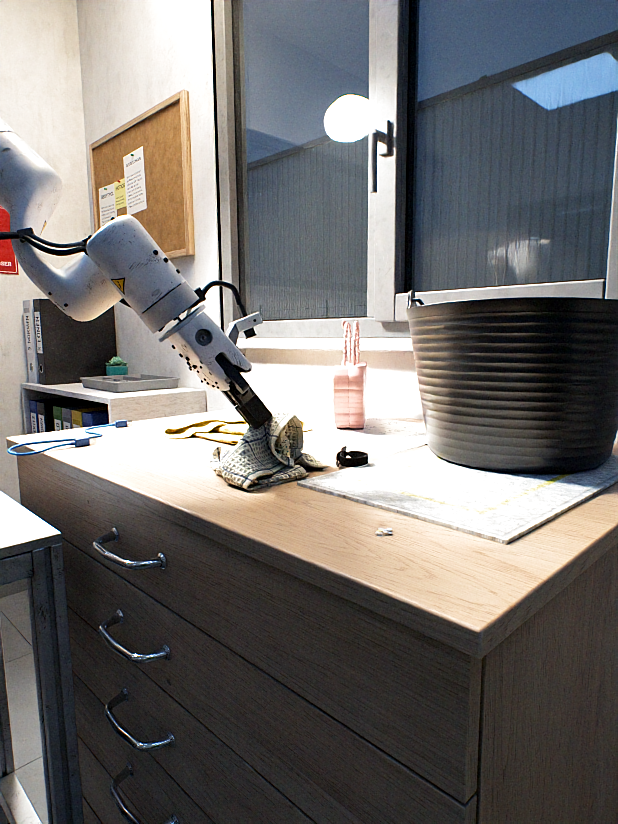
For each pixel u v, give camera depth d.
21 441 1.006
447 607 0.385
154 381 1.823
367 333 1.334
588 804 0.616
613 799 0.695
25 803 1.068
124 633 0.785
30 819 1.032
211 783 0.652
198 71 1.671
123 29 1.952
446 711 0.396
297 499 0.639
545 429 0.699
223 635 0.598
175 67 1.753
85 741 0.952
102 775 0.910
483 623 0.363
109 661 0.835
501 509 0.584
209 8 1.603
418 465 0.782
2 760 1.136
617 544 0.596
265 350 1.590
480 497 0.627
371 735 0.453
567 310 0.652
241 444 0.721
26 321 2.106
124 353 2.216
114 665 0.823
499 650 0.405
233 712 0.600
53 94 2.155
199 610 0.628
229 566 0.575
